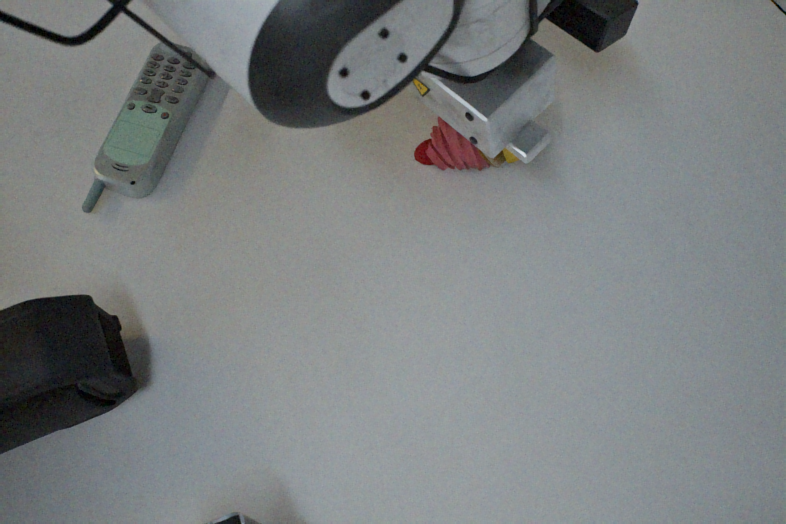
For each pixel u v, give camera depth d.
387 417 0.496
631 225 0.545
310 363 0.510
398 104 0.587
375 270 0.535
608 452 0.485
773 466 0.480
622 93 0.587
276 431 0.493
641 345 0.511
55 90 0.597
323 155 0.571
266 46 0.276
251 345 0.516
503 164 0.565
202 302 0.528
